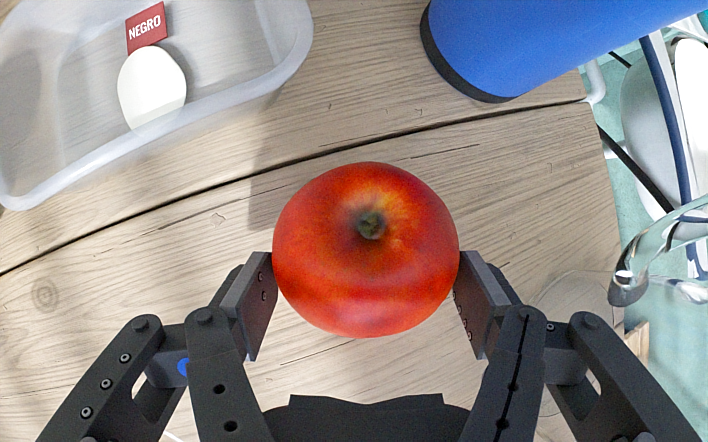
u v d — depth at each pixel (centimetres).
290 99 14.4
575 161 18.7
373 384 15.5
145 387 7.1
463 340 16.7
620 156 34.8
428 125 16.4
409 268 9.0
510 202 17.3
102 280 12.2
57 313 11.4
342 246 9.1
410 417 5.3
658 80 23.1
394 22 15.6
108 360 5.6
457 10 11.9
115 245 12.4
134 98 11.7
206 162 13.5
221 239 13.8
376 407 5.6
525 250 17.7
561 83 18.5
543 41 9.9
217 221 13.7
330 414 5.3
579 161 18.8
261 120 14.1
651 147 30.0
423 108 16.0
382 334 10.3
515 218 17.4
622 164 83.5
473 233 16.8
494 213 17.1
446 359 16.5
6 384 9.7
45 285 11.2
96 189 12.1
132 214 13.0
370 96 15.4
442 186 16.3
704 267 25.8
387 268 9.0
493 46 11.7
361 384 15.4
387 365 15.7
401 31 15.7
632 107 31.9
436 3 13.5
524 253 17.6
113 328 12.3
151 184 12.9
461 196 16.6
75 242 11.9
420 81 16.0
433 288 9.5
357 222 9.8
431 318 16.2
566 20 8.3
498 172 17.1
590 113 19.3
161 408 6.6
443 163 16.3
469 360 16.9
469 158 16.7
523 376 5.3
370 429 5.0
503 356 5.9
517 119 17.5
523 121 17.6
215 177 13.7
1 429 8.9
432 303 9.8
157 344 6.8
